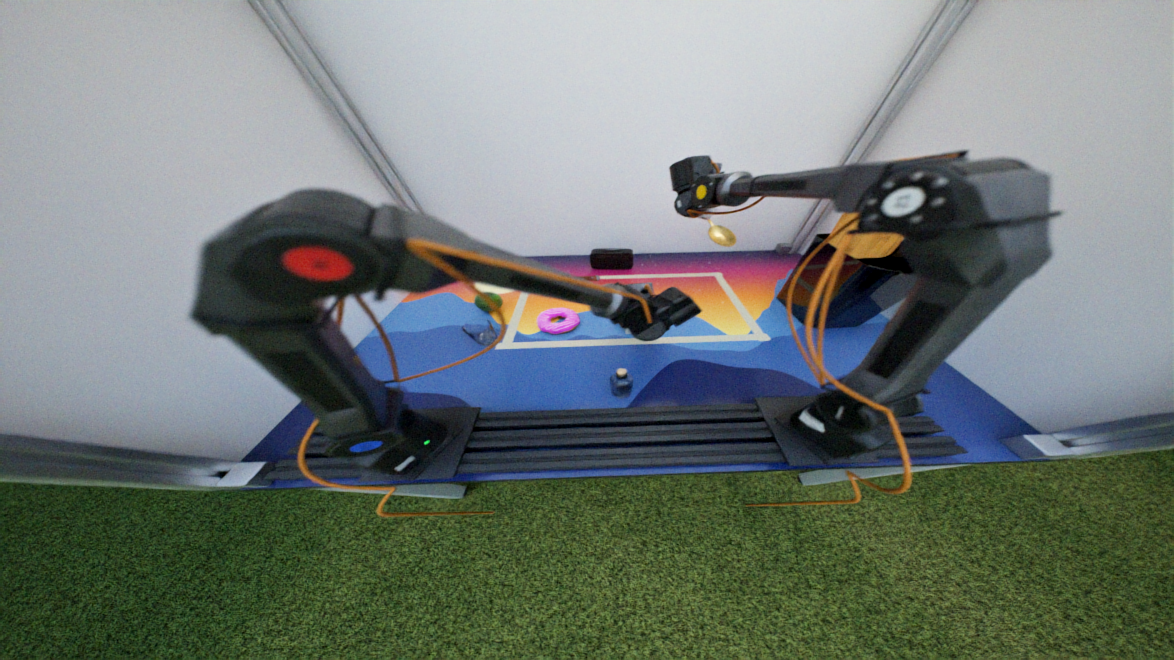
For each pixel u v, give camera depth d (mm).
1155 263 336
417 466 373
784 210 849
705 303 726
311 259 139
